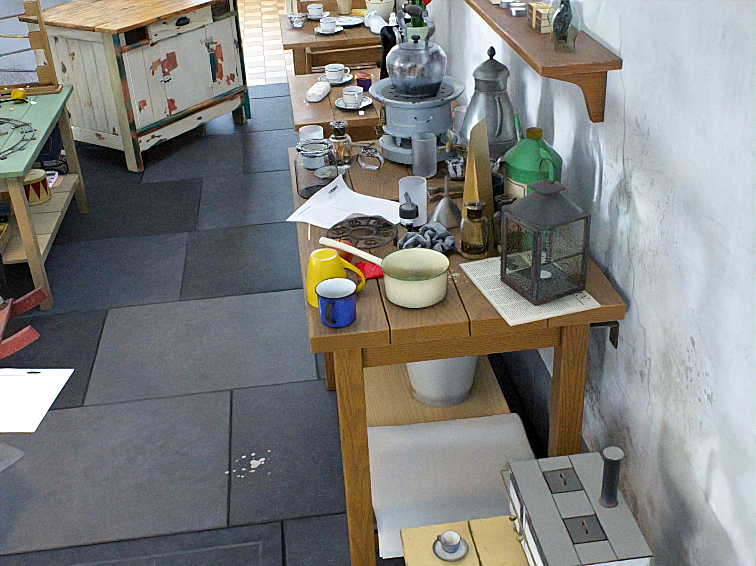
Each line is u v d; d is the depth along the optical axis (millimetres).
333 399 3033
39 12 3999
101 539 2515
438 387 2546
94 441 2898
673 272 1665
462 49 3326
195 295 3701
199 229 4253
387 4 4498
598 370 2152
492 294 1913
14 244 3704
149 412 3019
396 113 2507
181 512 2594
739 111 1365
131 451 2845
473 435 2444
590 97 1912
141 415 3007
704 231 1522
